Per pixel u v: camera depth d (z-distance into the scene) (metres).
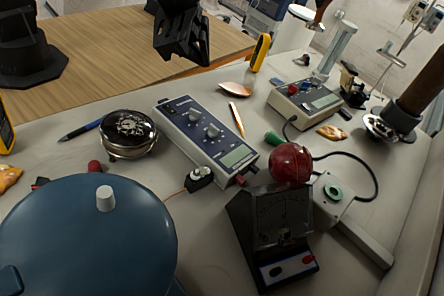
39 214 0.148
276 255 0.349
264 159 0.507
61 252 0.137
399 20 2.856
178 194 0.398
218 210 0.398
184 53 0.311
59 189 0.163
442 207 0.404
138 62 0.725
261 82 0.723
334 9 3.328
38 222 0.144
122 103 0.504
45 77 0.563
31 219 0.144
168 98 0.556
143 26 0.893
